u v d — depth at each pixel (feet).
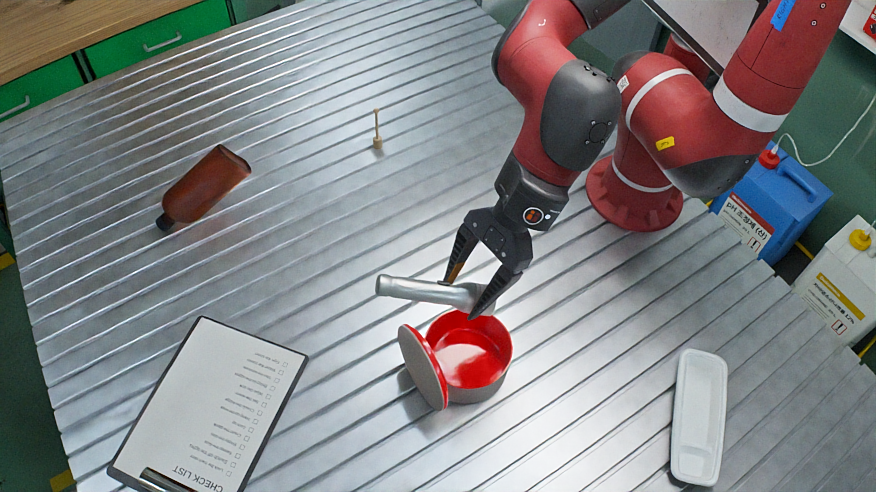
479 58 4.998
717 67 2.923
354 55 4.982
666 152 2.941
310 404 3.241
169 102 4.617
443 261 3.844
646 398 3.309
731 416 3.252
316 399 3.259
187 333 3.447
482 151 4.371
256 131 4.435
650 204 3.925
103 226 3.893
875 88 5.335
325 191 4.111
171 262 3.743
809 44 2.203
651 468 3.078
